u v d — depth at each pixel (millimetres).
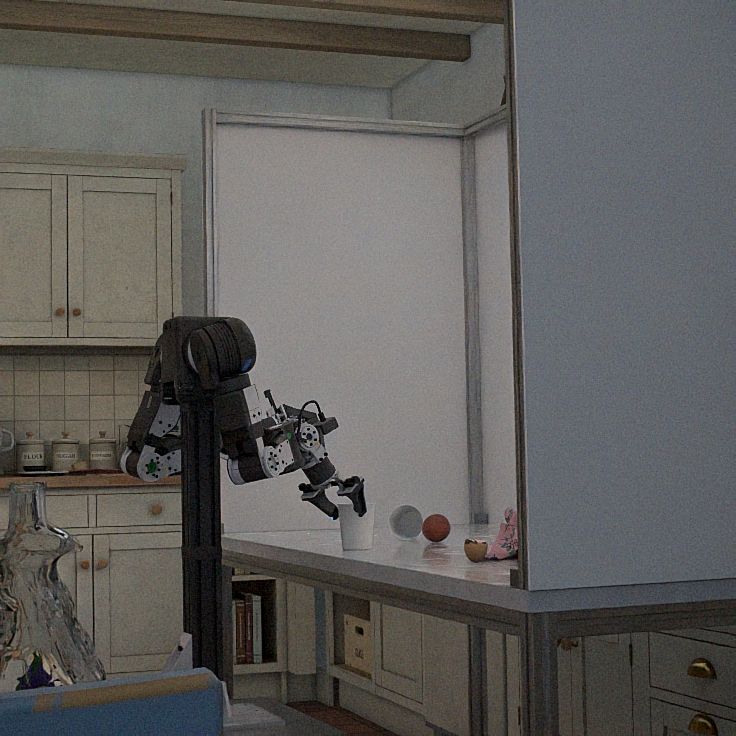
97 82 6222
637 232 2118
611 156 2111
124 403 6163
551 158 2076
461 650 4392
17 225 5753
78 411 6096
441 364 3906
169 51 5968
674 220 2142
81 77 6201
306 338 3777
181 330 2761
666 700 3312
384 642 5075
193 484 2776
